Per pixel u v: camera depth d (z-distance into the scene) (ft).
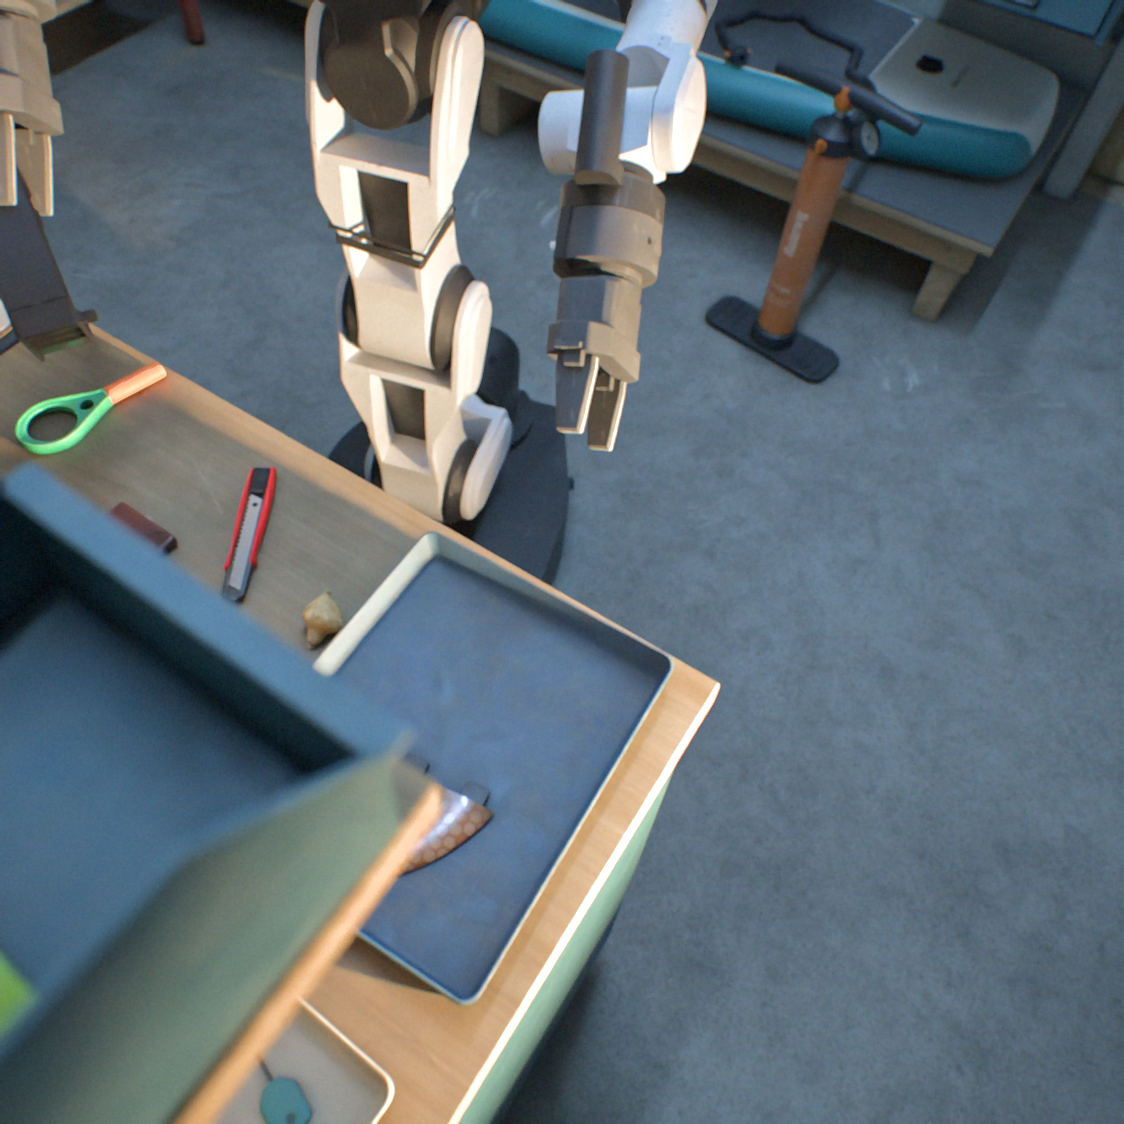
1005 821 5.265
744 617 5.938
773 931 4.859
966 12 8.186
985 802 5.322
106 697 0.970
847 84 5.765
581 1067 4.457
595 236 2.496
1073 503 6.625
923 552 6.307
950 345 7.501
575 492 6.440
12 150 2.258
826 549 6.278
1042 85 7.203
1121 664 5.891
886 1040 4.595
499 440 5.270
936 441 6.895
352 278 3.969
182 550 2.834
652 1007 4.623
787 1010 4.648
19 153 2.487
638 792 2.478
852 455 6.772
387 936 2.232
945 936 4.891
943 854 5.138
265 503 2.896
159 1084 0.722
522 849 2.366
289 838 0.696
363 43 3.145
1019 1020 4.680
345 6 3.057
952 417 7.044
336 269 7.629
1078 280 8.063
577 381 2.470
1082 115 8.192
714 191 8.517
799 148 7.328
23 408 3.121
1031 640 5.956
